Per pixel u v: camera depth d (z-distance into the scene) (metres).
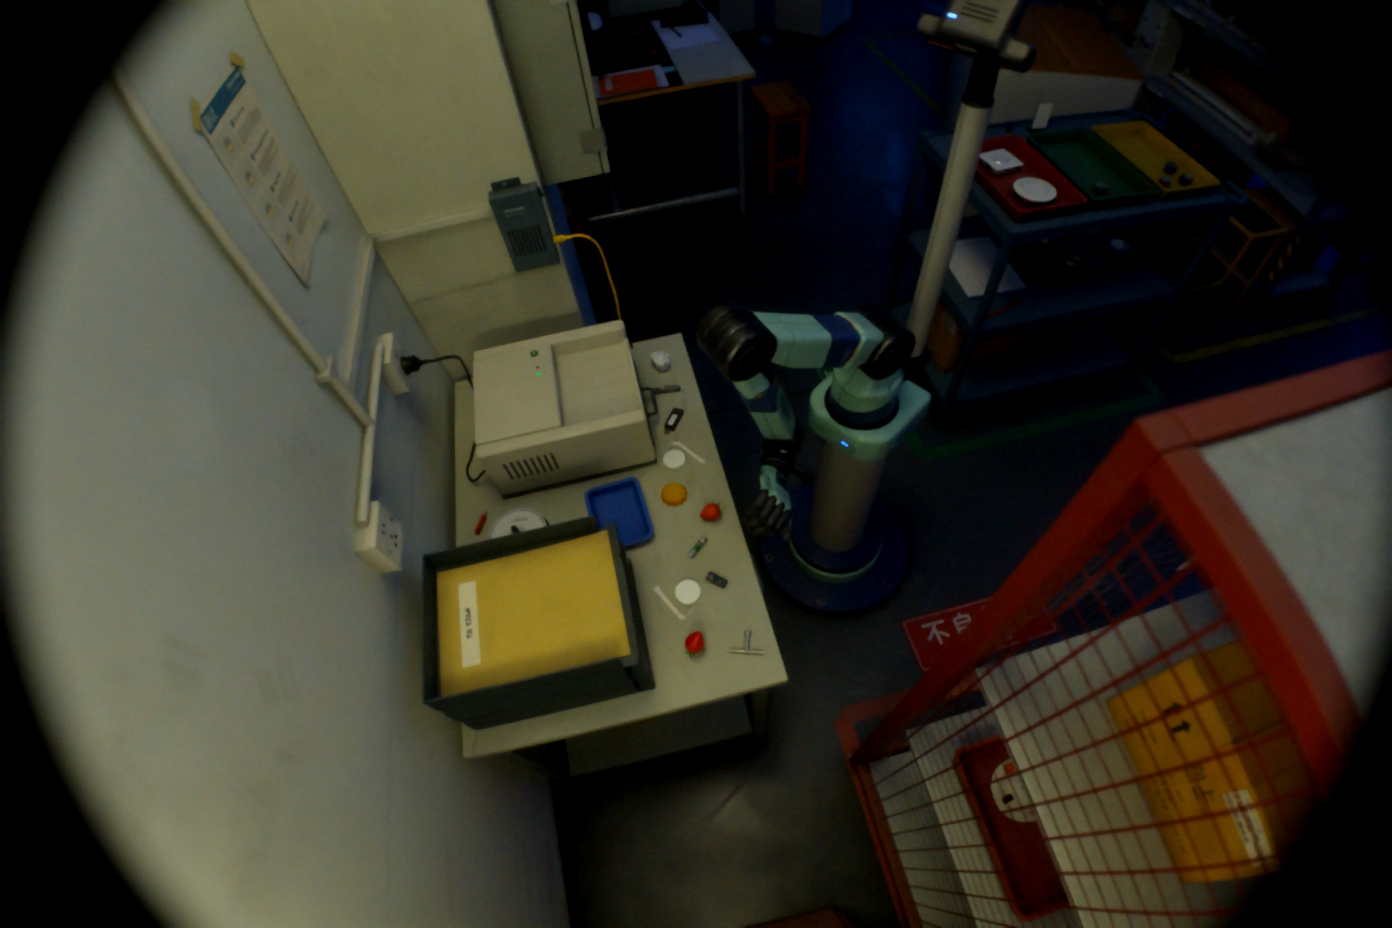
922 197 3.104
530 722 1.102
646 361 1.579
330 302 1.021
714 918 1.495
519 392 1.315
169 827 0.450
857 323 1.137
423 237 1.284
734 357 0.942
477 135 1.139
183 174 0.635
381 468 1.089
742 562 1.249
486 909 1.019
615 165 3.469
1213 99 2.451
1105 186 1.650
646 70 2.491
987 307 1.772
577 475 1.361
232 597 0.626
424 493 1.265
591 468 1.352
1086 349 2.274
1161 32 2.510
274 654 0.673
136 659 0.475
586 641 1.004
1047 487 2.121
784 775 1.681
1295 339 2.426
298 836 0.618
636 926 1.494
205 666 0.559
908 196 2.040
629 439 1.299
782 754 1.712
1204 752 0.592
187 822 0.473
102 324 0.510
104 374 0.505
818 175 3.270
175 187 0.647
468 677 0.983
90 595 0.441
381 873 0.750
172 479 0.575
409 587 1.087
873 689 1.793
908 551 1.979
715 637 1.167
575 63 1.127
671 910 1.512
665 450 1.418
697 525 1.303
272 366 0.806
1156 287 1.947
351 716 0.797
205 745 0.528
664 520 1.316
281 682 0.672
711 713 1.629
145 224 0.588
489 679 0.979
